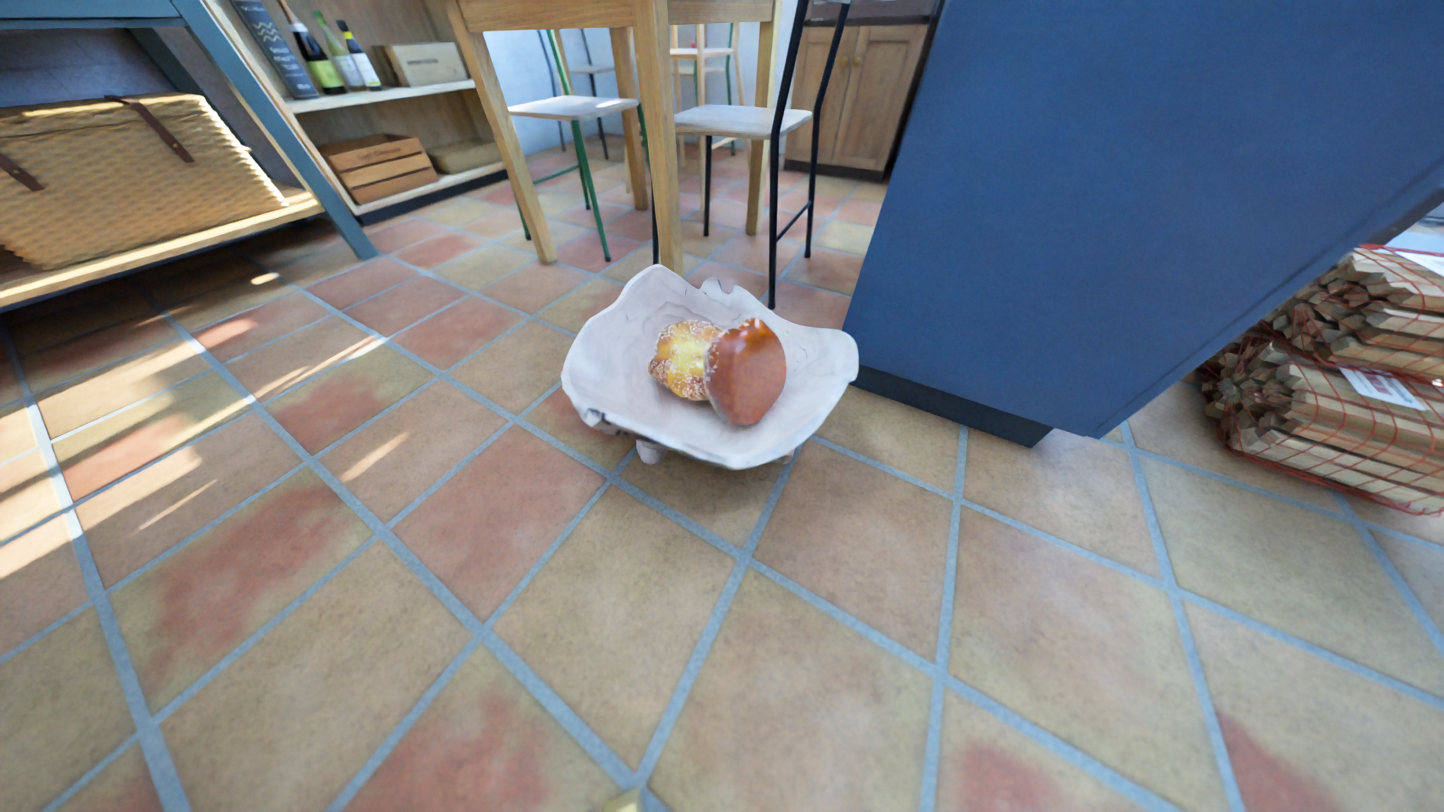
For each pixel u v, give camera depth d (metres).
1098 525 0.630
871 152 1.873
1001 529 0.629
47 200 0.940
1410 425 0.584
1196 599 0.549
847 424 0.800
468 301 1.205
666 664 0.508
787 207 1.732
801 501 0.675
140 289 1.326
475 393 0.901
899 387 0.816
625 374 0.702
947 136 0.507
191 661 0.525
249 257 1.496
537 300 1.198
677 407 0.694
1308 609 0.535
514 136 1.108
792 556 0.606
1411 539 0.602
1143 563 0.585
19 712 0.490
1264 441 0.660
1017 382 0.666
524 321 1.117
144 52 1.264
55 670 0.522
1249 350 0.777
